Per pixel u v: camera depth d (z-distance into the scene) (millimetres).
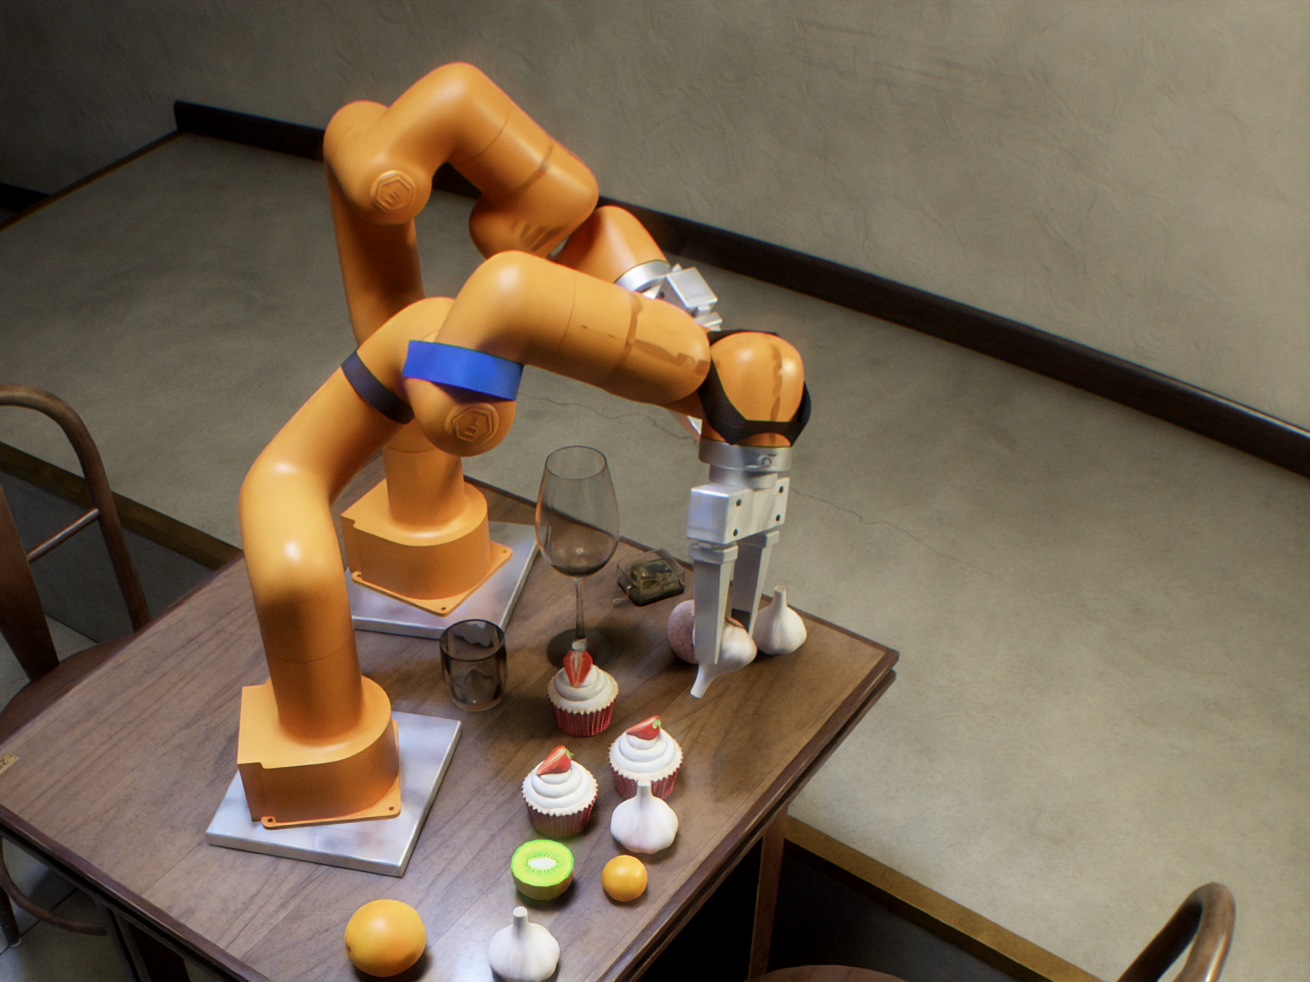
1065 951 1695
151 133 3596
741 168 2587
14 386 1840
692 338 1103
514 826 1391
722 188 2646
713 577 1206
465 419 1114
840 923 1878
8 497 2674
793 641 1469
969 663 2007
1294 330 2079
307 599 1218
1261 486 2206
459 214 3010
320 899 1361
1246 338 2146
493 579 1591
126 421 2618
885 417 2393
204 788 1466
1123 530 2160
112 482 2497
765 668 1488
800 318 2617
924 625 2063
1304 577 2062
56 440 2608
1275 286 2054
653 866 1344
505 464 2400
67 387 2725
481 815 1404
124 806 1463
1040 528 2178
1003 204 2288
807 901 1895
